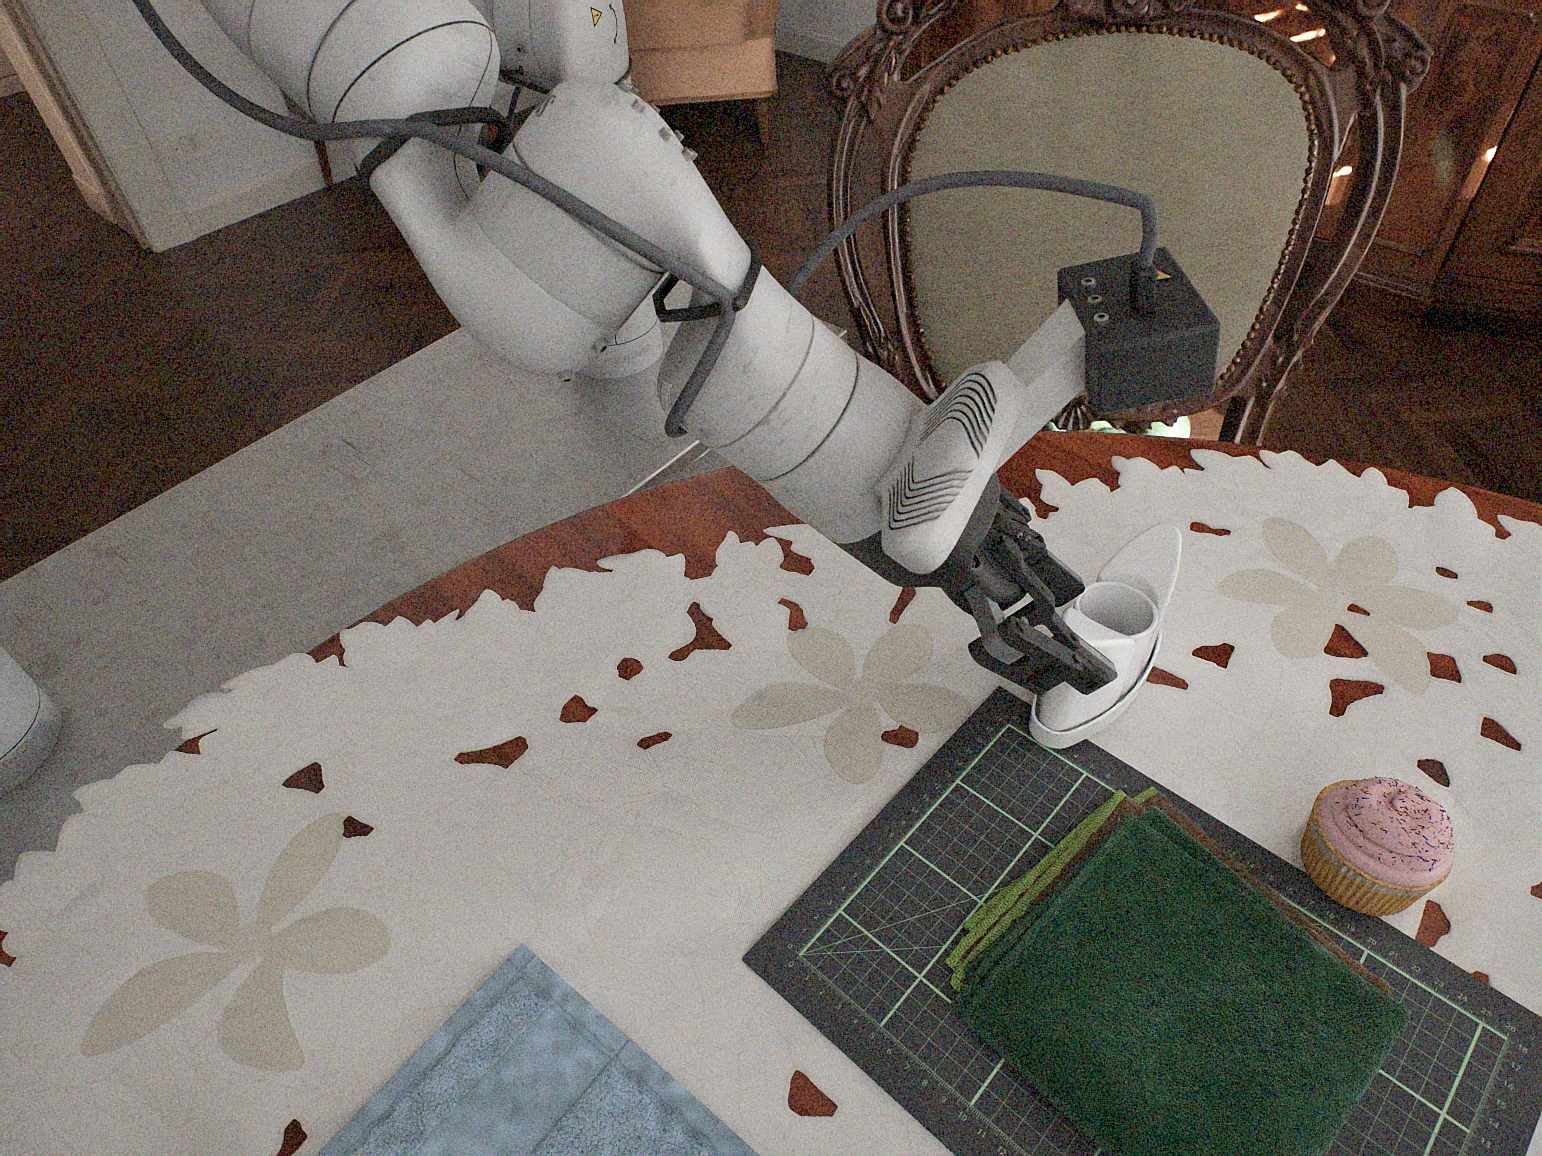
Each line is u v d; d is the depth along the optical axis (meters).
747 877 0.516
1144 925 0.468
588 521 0.718
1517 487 1.831
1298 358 1.043
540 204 0.335
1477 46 1.844
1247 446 0.743
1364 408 2.016
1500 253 2.047
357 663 0.632
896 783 0.551
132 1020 0.479
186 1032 0.474
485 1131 0.433
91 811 0.563
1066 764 0.551
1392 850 0.454
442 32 0.337
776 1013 0.467
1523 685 0.577
